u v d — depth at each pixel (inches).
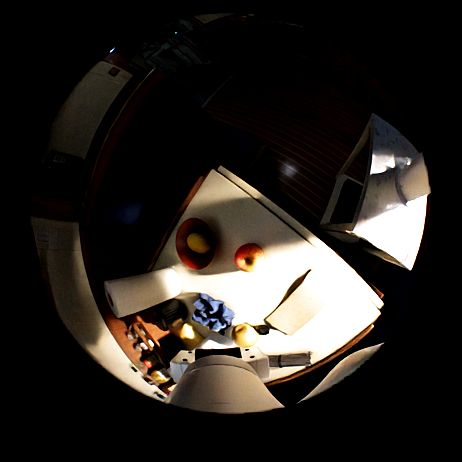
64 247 14.81
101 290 16.75
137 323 15.03
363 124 29.06
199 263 15.93
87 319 9.67
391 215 8.23
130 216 32.44
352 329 8.35
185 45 45.61
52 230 13.22
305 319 11.16
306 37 14.21
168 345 16.83
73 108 15.56
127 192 28.01
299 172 39.82
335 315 9.98
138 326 15.90
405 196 6.77
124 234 33.29
